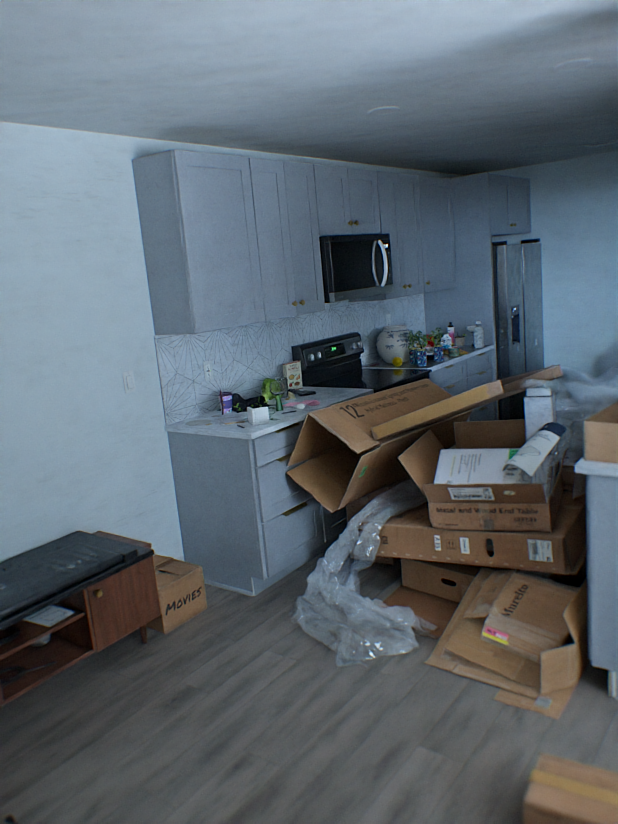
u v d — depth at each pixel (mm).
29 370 3206
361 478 3559
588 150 5815
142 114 3151
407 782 2311
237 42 2293
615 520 2501
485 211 5745
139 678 3066
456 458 3336
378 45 2463
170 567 3607
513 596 3045
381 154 4987
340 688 2858
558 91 3471
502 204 6018
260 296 3974
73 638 3128
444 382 5255
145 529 3800
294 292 4223
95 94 2754
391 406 3911
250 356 4417
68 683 3078
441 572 3489
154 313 3753
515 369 6080
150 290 3733
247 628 3411
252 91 2929
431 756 2421
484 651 2923
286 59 2527
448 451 3380
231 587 3835
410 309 6061
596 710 2580
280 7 2022
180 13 1998
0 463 3114
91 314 3460
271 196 4021
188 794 2349
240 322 3850
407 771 2361
